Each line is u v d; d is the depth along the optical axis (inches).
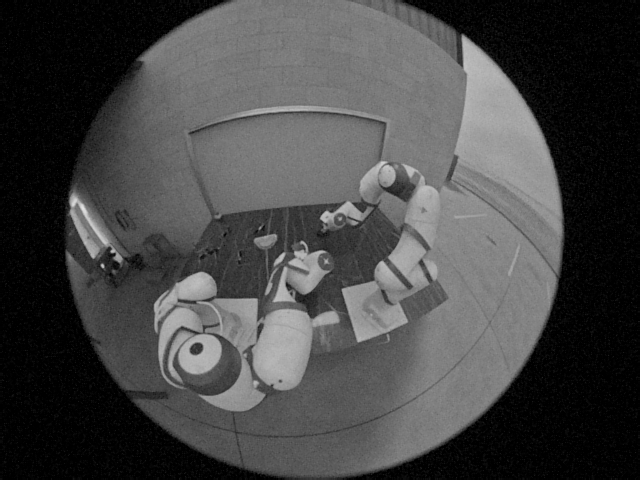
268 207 54.01
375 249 37.33
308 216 49.85
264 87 27.19
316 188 52.22
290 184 49.27
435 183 63.48
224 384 3.07
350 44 17.38
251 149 37.77
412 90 28.86
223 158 37.10
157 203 41.38
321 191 53.45
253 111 28.58
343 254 35.99
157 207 42.58
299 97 31.87
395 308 19.98
